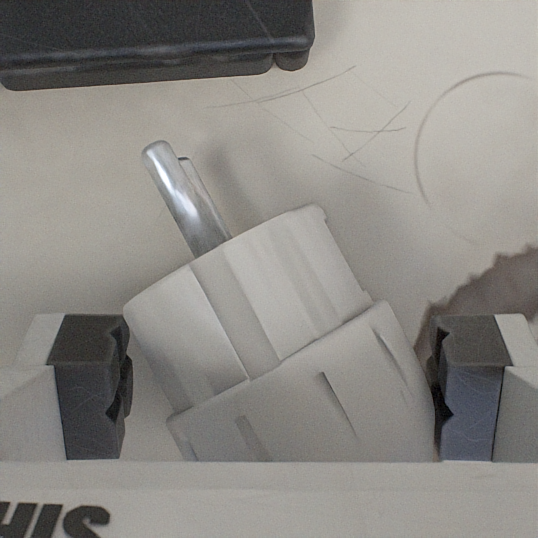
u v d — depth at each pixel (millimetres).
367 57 172
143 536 91
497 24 173
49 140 168
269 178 169
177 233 168
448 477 99
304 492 97
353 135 170
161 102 170
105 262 167
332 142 170
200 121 170
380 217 169
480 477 99
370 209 169
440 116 171
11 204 167
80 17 152
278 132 170
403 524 93
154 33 152
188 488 97
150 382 165
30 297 166
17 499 96
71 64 154
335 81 171
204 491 97
